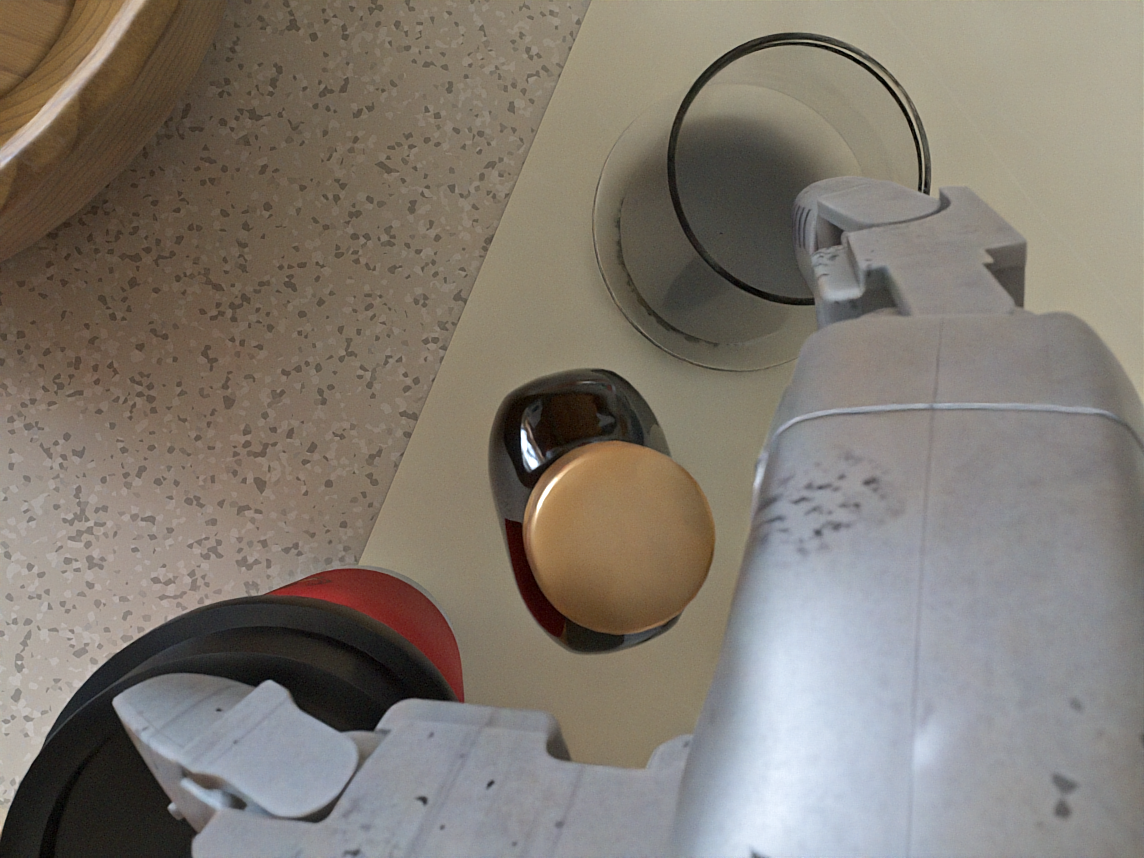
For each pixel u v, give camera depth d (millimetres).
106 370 255
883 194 143
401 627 185
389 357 264
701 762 64
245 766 95
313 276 262
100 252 255
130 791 143
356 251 263
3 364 252
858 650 60
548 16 269
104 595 255
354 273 263
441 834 81
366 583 218
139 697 116
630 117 271
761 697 62
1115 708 52
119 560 255
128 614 256
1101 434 67
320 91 262
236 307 259
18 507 252
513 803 82
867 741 56
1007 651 56
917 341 84
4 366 252
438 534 265
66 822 142
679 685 273
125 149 188
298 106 261
